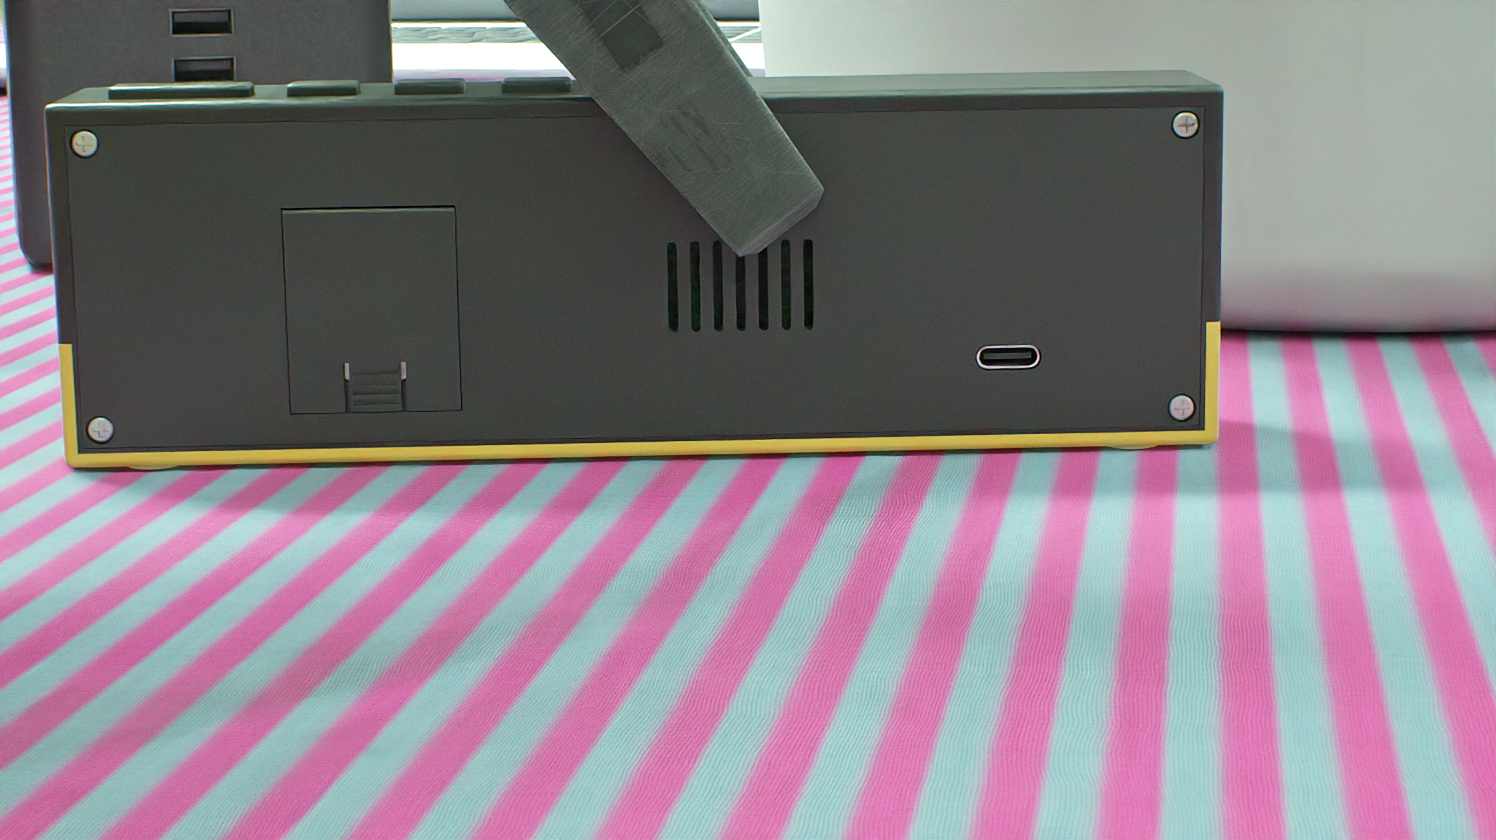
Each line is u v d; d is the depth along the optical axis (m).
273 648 0.325
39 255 0.611
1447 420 0.441
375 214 0.411
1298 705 0.299
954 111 0.411
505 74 0.997
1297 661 0.315
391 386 0.416
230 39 0.613
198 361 0.414
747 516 0.385
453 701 0.304
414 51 1.071
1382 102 0.491
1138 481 0.403
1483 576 0.349
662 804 0.271
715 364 0.417
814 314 0.416
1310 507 0.386
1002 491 0.398
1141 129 0.413
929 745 0.288
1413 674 0.309
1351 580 0.348
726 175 0.405
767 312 0.432
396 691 0.308
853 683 0.309
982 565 0.358
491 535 0.377
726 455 0.423
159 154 0.408
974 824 0.265
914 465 0.415
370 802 0.273
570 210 0.412
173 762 0.286
